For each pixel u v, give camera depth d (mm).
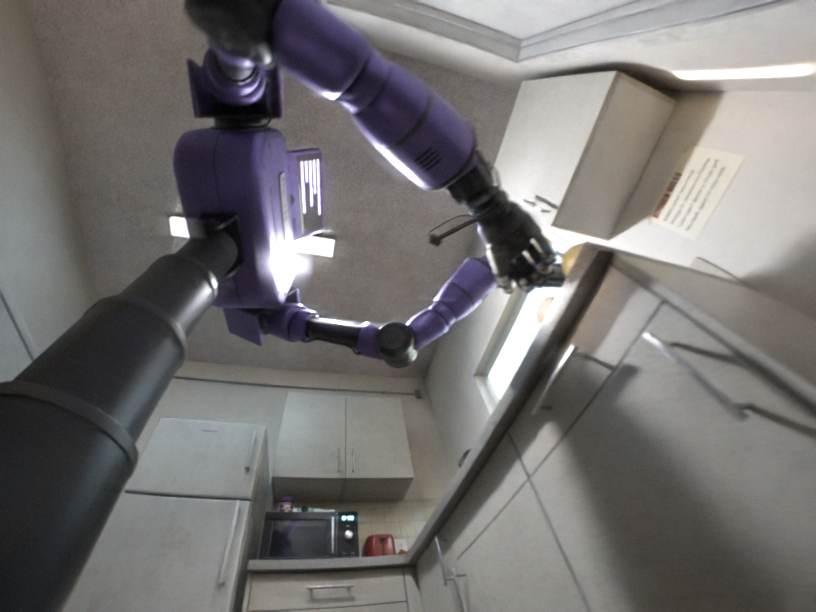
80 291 2129
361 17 1243
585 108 1057
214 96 684
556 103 1222
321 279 2578
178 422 1643
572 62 1112
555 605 583
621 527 486
